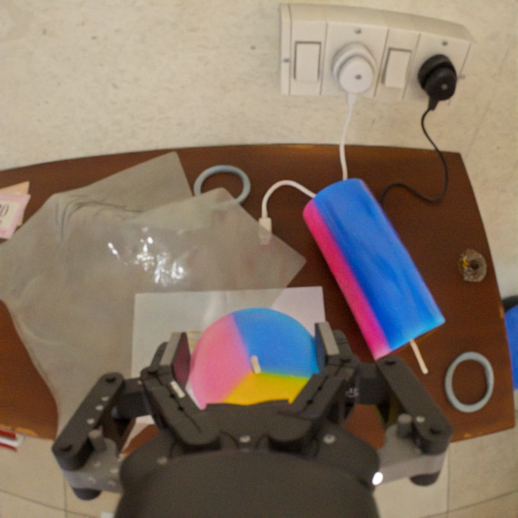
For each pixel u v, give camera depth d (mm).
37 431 328
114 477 113
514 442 1015
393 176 442
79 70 347
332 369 160
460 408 324
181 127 440
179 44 333
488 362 340
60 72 345
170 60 350
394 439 123
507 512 903
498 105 377
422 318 298
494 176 502
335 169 447
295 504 69
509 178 502
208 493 71
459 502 951
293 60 315
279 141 465
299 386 203
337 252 343
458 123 416
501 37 289
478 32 291
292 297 384
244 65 360
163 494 74
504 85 347
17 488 991
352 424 331
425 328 295
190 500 70
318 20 276
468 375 342
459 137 438
